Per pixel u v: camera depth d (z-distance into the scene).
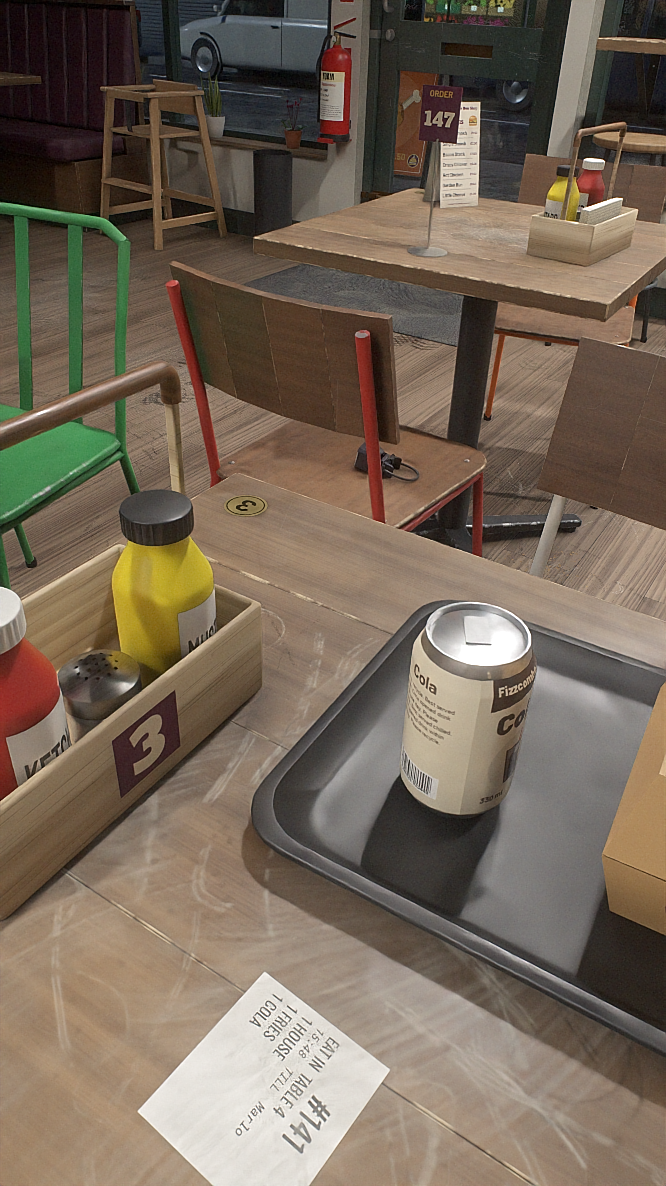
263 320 1.203
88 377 3.009
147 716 0.472
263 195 4.347
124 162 4.798
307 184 4.515
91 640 0.594
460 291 1.489
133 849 0.466
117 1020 0.388
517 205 2.013
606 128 1.543
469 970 0.415
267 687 0.579
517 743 0.463
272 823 0.459
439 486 1.473
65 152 4.469
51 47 4.818
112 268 4.184
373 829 0.480
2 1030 0.382
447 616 0.459
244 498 0.793
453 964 0.418
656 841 0.394
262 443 1.585
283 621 0.640
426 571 0.705
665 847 0.393
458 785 0.463
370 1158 0.346
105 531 2.165
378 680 0.566
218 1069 0.372
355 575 0.695
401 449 1.588
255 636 0.546
